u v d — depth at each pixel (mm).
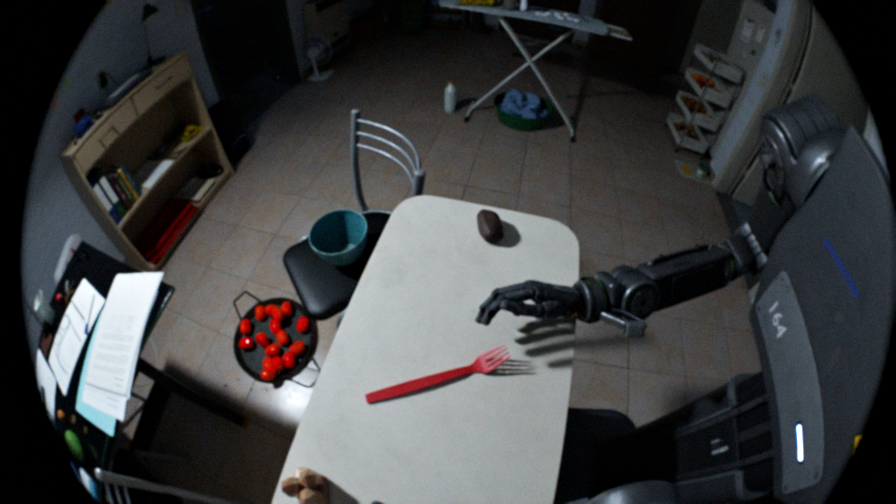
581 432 982
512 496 364
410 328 500
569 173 2135
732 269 450
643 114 2784
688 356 1396
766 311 244
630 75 3397
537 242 608
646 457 658
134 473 581
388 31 3773
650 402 1271
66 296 601
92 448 389
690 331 1476
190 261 1608
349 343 481
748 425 382
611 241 1802
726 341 1438
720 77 2139
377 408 427
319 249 1040
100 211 1087
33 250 695
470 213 643
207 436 1086
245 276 1570
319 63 3130
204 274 1561
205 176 1913
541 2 3569
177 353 1284
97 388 476
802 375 175
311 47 2668
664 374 1346
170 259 1606
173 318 1390
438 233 611
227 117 1916
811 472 122
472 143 2275
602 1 2991
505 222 633
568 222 1869
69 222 1010
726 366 1355
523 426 420
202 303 1458
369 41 3521
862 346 110
